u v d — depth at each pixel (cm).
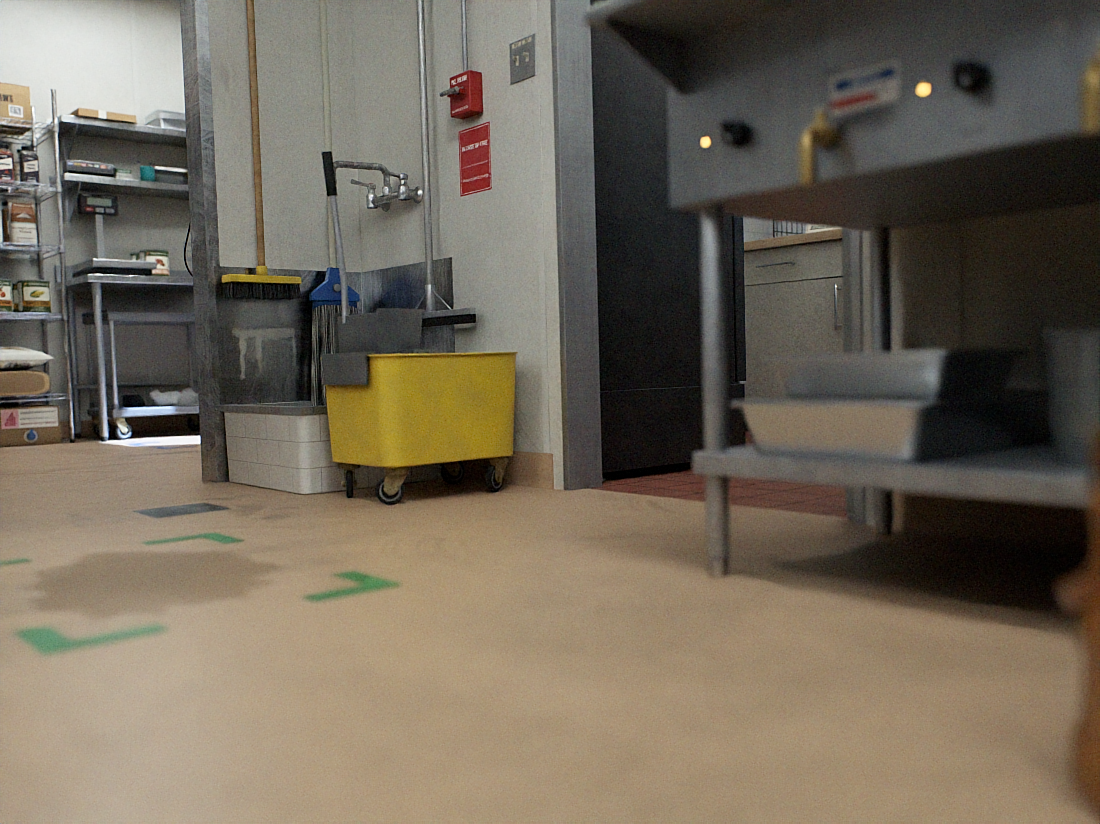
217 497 285.4
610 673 114.0
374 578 168.6
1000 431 151.5
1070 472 121.8
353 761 90.6
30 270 567.8
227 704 107.1
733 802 80.0
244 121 327.8
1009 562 167.8
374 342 259.1
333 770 88.7
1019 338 182.3
